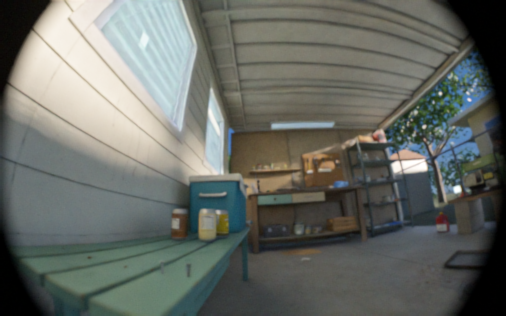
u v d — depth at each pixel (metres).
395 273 0.869
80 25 0.289
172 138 0.997
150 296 0.139
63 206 0.304
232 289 1.039
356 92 2.310
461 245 0.829
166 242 0.526
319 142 3.304
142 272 0.210
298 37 1.603
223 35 1.584
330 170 3.017
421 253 1.052
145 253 0.345
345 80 2.192
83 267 0.177
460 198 1.136
